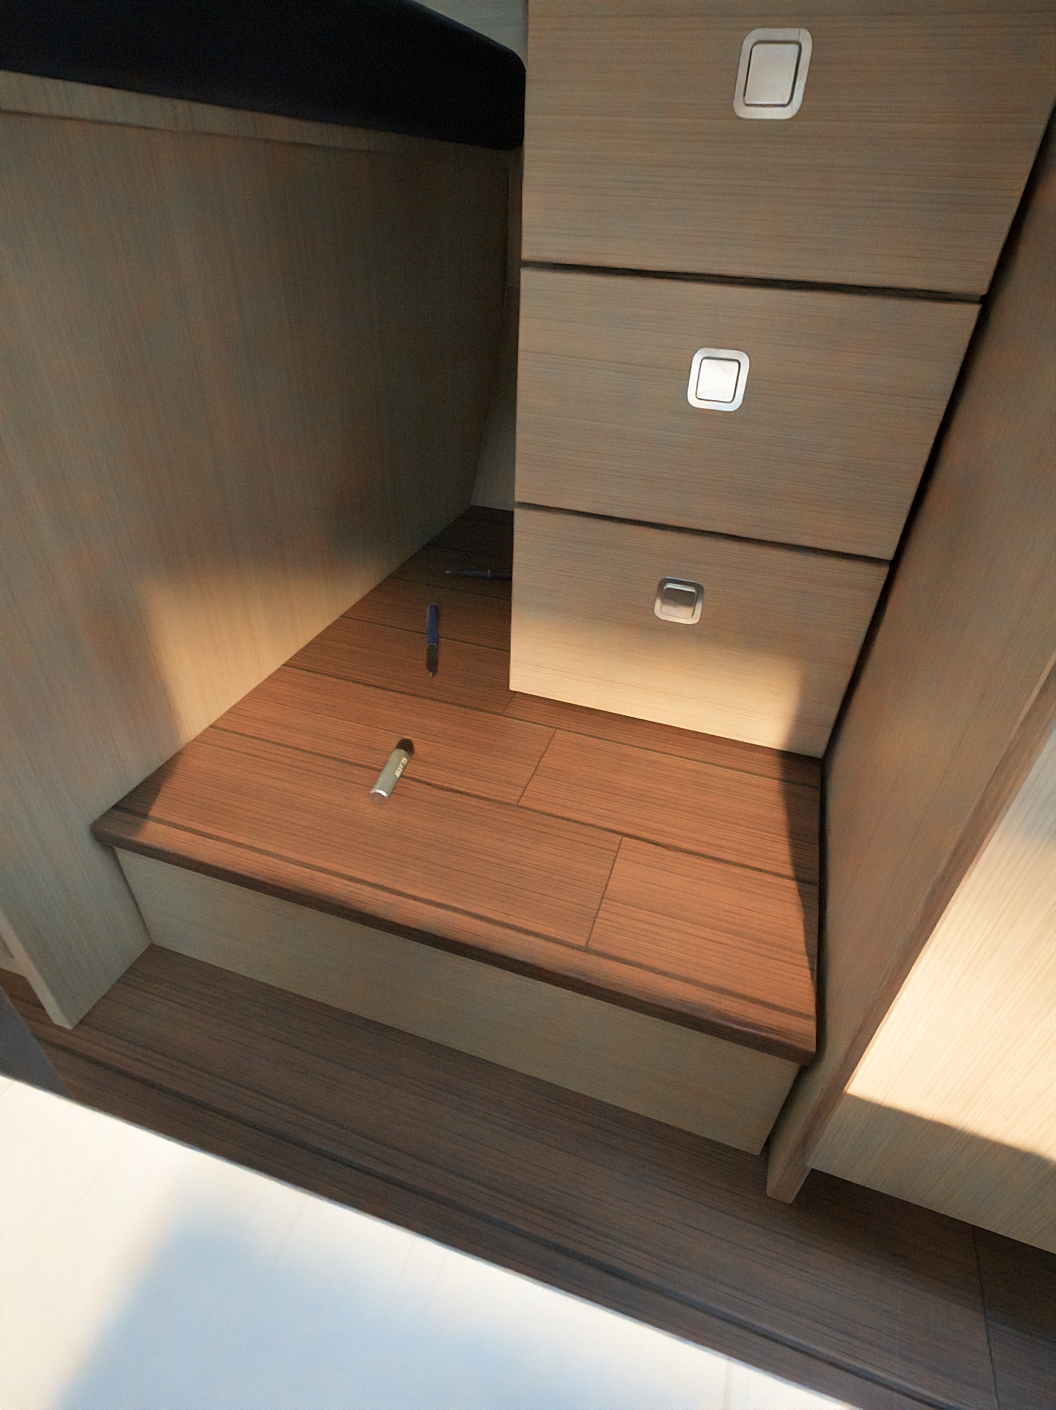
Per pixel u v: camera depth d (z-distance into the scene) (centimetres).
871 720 46.1
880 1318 40.6
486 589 80.2
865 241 39.1
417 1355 20.4
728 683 56.2
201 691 57.2
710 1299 41.0
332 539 70.2
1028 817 23.8
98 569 45.7
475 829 50.3
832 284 42.5
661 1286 41.4
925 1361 39.2
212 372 51.1
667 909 45.4
